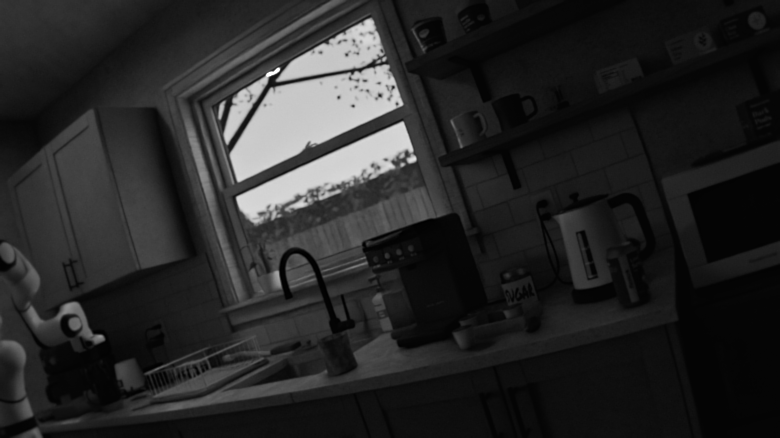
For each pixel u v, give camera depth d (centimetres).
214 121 242.6
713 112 146.6
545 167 169.8
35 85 253.2
